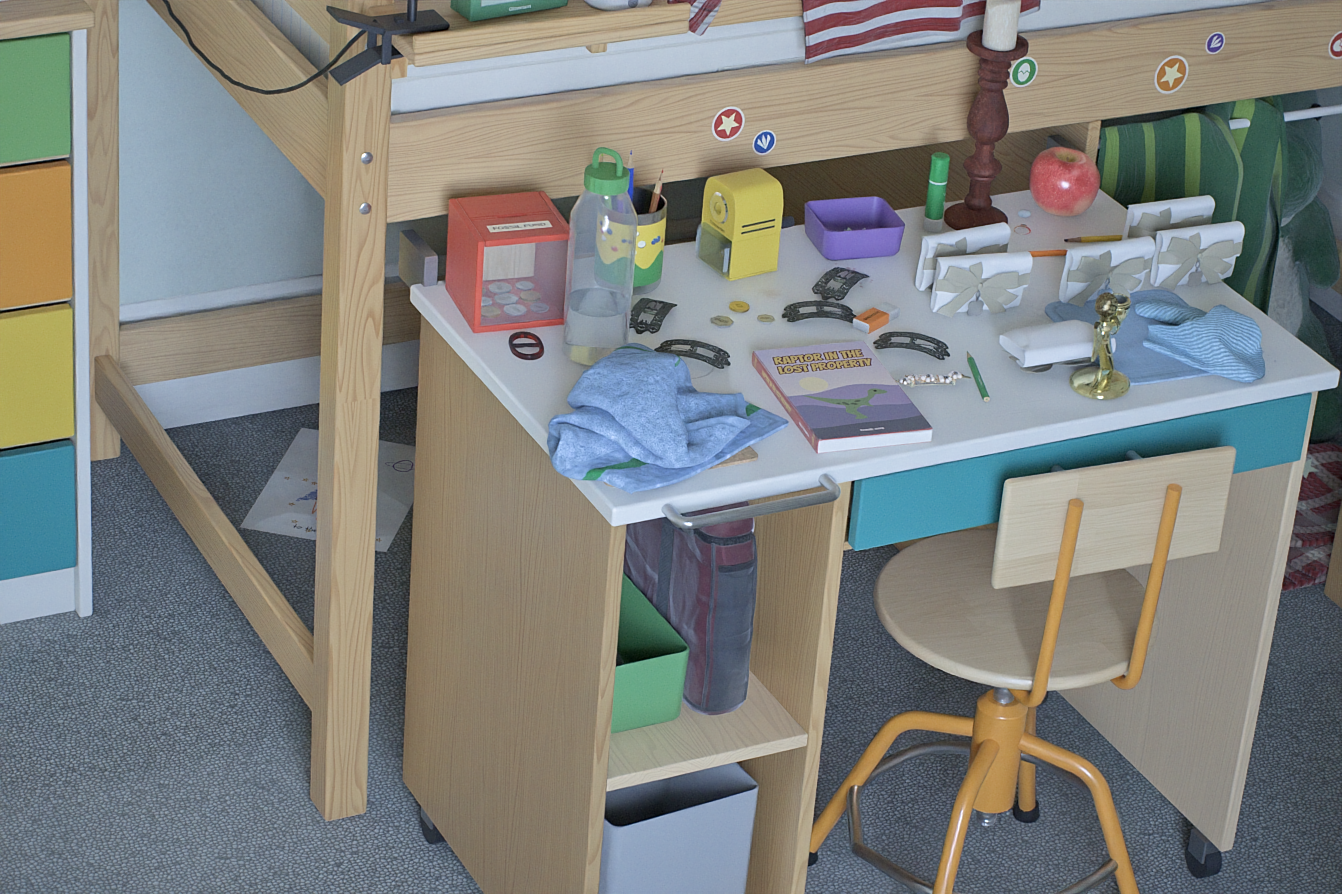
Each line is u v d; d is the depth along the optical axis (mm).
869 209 3986
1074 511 3569
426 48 3522
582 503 3484
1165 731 4163
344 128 3684
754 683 3769
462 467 3764
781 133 3965
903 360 3715
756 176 3843
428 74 3756
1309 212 5060
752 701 3738
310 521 4739
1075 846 4194
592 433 3463
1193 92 4222
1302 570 4762
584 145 3848
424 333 3801
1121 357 3752
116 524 4696
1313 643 4647
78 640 4436
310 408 5021
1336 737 4447
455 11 3623
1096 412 3642
